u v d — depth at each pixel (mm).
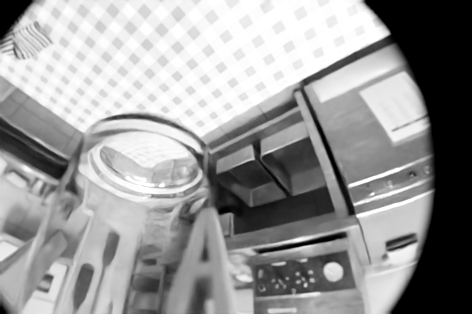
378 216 578
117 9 280
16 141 1144
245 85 364
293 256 782
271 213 1675
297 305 679
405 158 557
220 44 313
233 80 359
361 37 272
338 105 830
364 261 950
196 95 389
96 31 306
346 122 766
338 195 747
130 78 371
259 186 1704
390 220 595
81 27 301
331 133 790
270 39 299
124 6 276
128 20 292
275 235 816
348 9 245
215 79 361
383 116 667
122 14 285
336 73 952
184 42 315
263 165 1361
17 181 1078
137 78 370
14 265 61
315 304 643
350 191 635
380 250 818
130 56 338
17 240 915
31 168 1048
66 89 396
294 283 726
